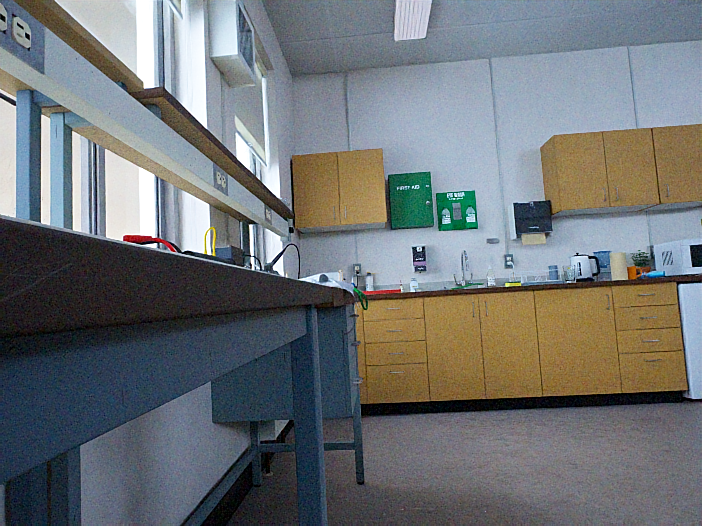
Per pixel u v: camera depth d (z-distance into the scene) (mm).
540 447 2467
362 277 3950
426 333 3294
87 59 751
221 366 351
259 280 328
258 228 3236
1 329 103
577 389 3187
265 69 3286
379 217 3662
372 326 3326
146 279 169
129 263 158
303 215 3709
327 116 4084
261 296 331
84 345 191
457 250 3908
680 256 3292
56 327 121
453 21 3444
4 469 147
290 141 3857
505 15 3405
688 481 1938
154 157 973
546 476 2082
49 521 892
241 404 1754
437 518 1751
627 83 3909
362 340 3324
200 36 1928
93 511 1027
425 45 3757
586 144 3584
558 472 2118
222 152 1242
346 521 1768
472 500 1885
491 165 3942
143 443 1256
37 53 599
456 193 3933
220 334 353
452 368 3261
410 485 2071
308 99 4109
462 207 3921
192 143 1161
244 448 2130
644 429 2662
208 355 326
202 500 1622
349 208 3686
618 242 3813
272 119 3337
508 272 3862
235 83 2224
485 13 3365
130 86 851
